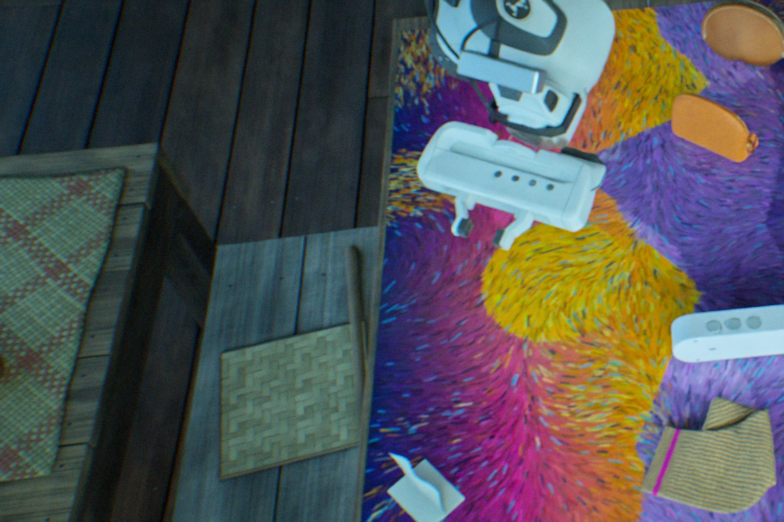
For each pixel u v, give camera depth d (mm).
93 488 1855
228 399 1852
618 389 1497
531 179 1448
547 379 1509
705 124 1678
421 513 1412
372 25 2936
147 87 2835
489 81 1373
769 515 1397
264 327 1926
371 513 1417
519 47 1459
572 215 1426
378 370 1525
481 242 1632
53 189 2120
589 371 1513
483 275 1601
